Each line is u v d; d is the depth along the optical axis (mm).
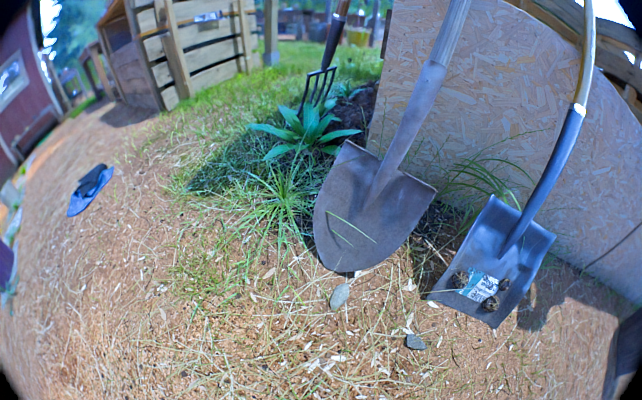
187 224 525
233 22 1076
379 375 310
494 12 187
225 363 304
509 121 330
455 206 593
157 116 1022
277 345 351
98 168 625
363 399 278
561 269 411
